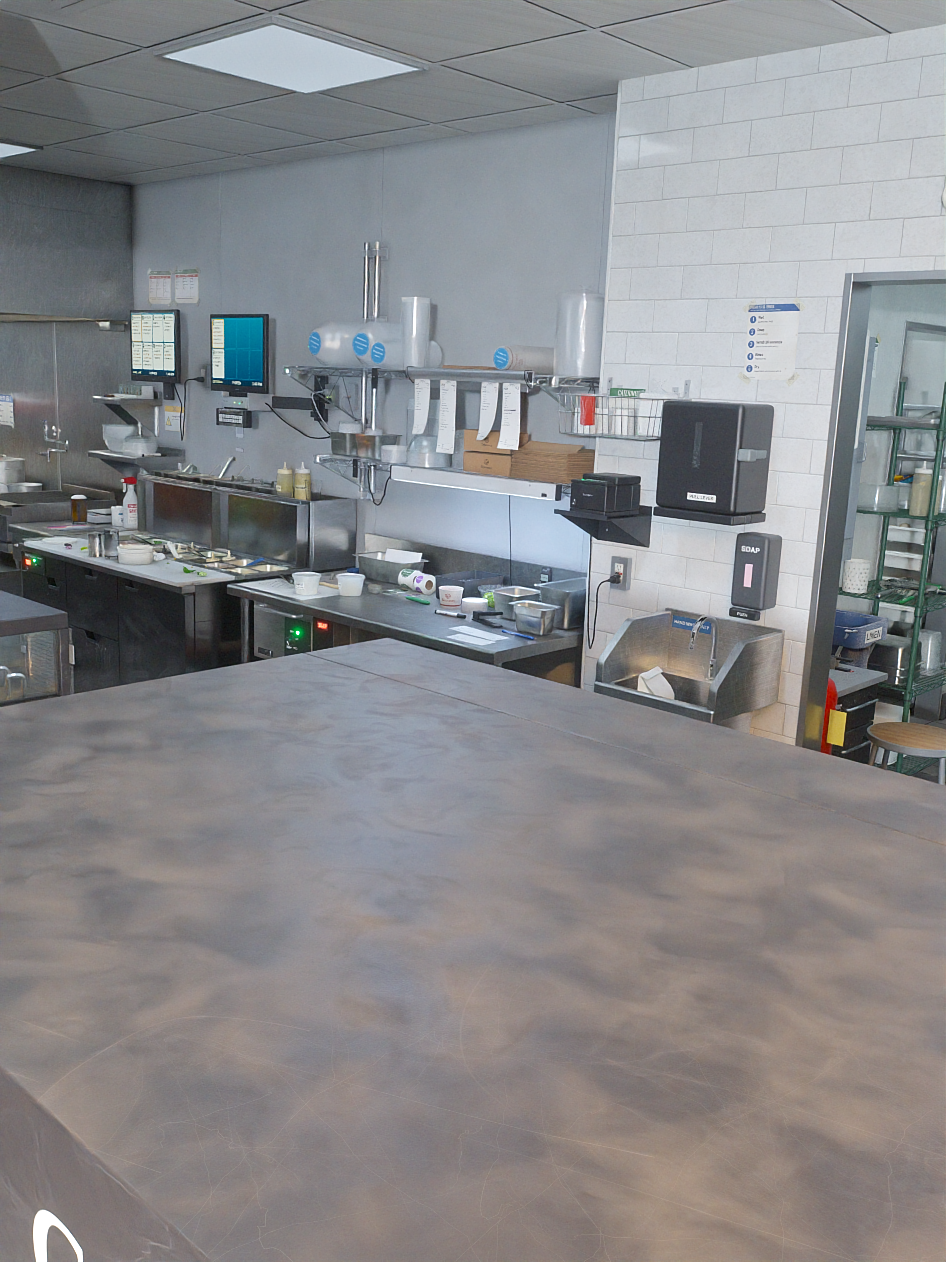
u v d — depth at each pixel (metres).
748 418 3.425
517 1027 0.435
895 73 3.163
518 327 4.640
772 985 0.473
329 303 5.400
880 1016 0.453
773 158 3.437
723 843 0.619
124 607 5.148
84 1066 0.400
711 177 3.584
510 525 4.752
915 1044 0.435
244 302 5.840
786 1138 0.377
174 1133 0.367
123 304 6.489
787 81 3.376
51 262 6.149
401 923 0.514
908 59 3.137
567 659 4.692
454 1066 0.409
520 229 4.568
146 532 6.094
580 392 4.471
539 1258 0.321
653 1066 0.414
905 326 5.345
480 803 0.662
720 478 3.474
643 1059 0.418
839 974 0.485
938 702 6.511
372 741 0.766
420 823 0.629
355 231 5.216
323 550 5.297
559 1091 0.397
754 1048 0.428
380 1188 0.346
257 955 0.480
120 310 6.483
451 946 0.495
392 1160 0.358
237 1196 0.340
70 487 7.036
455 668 0.967
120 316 6.489
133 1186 0.343
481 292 4.750
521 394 4.652
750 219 3.513
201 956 0.478
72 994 0.445
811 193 3.371
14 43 3.624
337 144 5.018
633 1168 0.359
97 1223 0.359
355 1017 0.437
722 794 0.694
